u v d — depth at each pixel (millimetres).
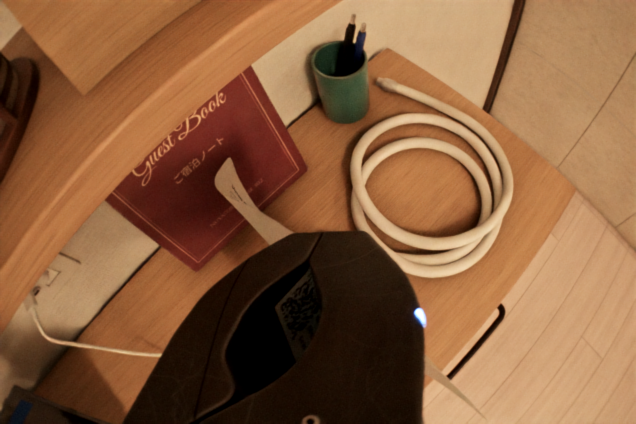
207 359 80
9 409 231
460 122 473
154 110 112
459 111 464
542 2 764
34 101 123
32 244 101
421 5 541
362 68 407
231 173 378
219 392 72
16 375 372
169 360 81
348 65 445
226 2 121
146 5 108
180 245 403
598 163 1003
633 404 849
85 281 405
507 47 986
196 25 118
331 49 438
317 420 62
